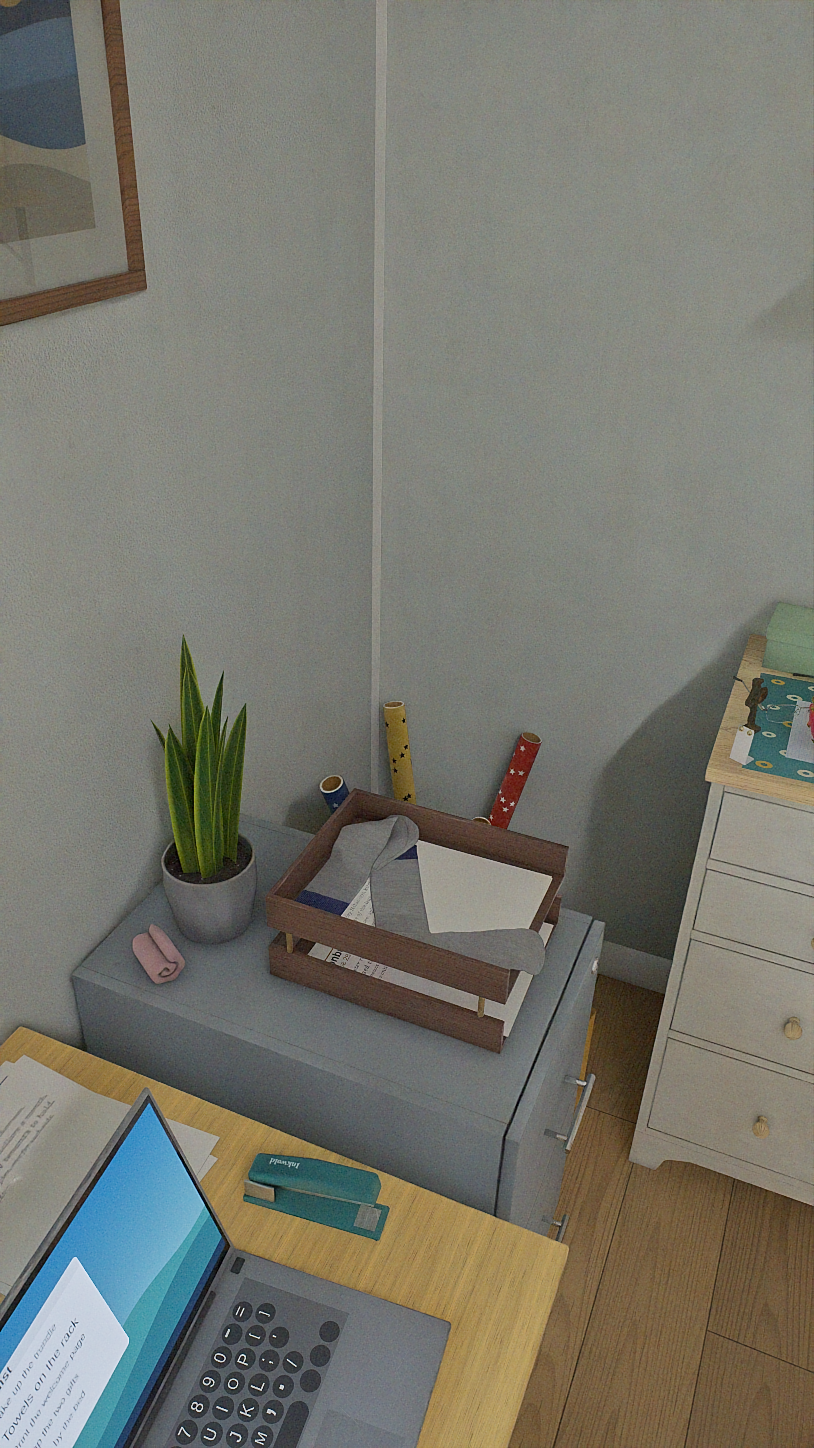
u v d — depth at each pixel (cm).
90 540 122.8
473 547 197.3
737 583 180.3
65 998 139.6
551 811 220.0
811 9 138.1
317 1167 101.9
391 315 181.9
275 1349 91.7
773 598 179.1
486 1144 118.9
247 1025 129.9
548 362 175.0
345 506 186.0
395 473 196.4
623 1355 163.9
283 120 139.7
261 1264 98.3
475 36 155.7
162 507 134.7
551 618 198.0
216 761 131.2
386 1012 131.1
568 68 152.9
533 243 166.7
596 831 217.8
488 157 163.2
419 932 130.5
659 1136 187.5
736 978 163.4
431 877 139.9
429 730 222.5
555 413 178.7
